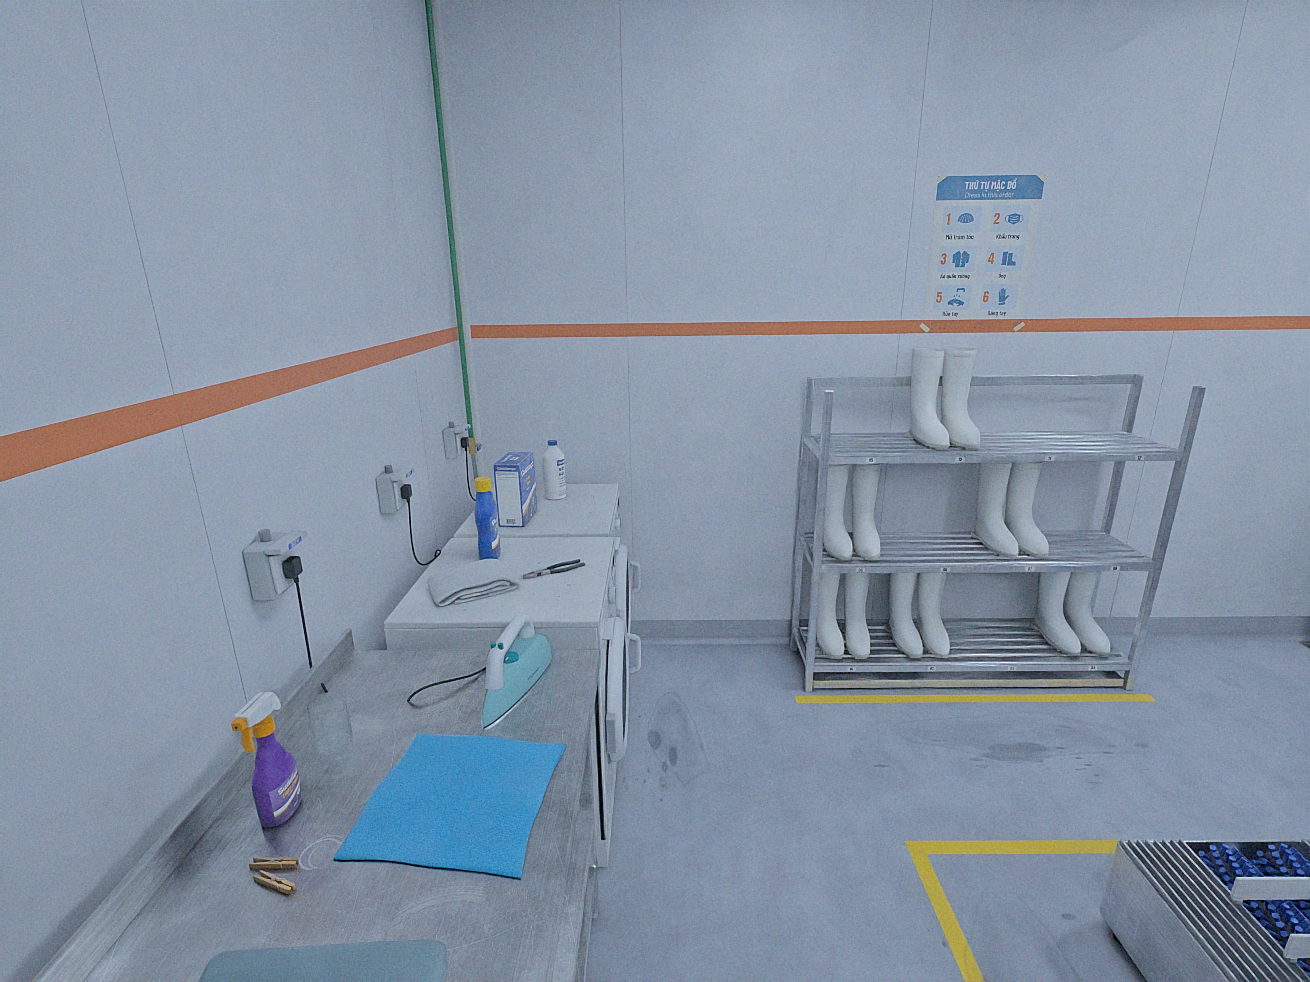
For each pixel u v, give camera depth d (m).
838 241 2.696
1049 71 2.504
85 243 0.972
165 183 1.130
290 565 1.368
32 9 0.892
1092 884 1.946
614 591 2.031
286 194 1.497
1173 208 2.647
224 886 1.003
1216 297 2.750
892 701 2.793
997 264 2.717
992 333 2.803
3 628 0.846
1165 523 2.611
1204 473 2.984
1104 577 3.146
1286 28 2.454
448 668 1.559
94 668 0.981
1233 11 2.439
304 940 0.919
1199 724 2.628
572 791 1.181
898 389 2.879
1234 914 1.539
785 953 1.759
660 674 3.004
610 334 2.816
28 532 0.881
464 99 2.549
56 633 0.920
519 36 2.483
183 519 1.167
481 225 2.688
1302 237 2.676
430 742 1.303
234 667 1.302
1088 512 3.046
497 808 1.140
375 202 1.965
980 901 1.898
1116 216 2.658
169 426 1.134
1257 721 2.641
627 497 3.043
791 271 2.733
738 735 2.598
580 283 2.754
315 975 0.836
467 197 2.656
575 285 2.757
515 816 1.121
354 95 1.835
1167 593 3.170
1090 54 2.485
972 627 3.111
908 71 2.508
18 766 0.864
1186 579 3.146
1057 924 1.828
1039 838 2.107
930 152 2.592
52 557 0.915
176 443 1.151
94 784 0.979
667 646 3.231
